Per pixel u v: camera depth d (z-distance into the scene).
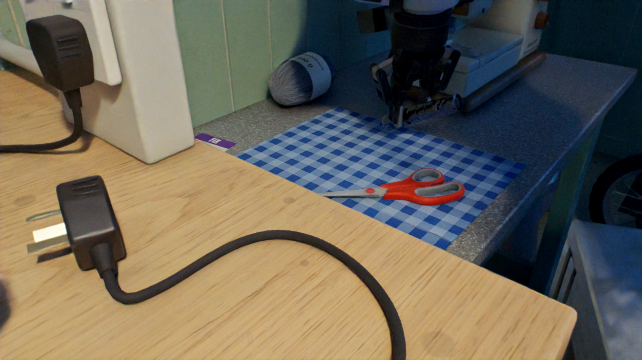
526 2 0.927
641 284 0.315
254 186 0.335
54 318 0.233
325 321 0.230
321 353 0.214
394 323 0.222
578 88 0.941
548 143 0.740
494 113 0.840
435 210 0.588
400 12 0.601
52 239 0.255
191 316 0.233
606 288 0.312
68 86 0.320
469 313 0.234
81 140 0.399
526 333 0.223
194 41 0.747
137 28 0.317
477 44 0.896
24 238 0.287
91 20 0.305
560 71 1.028
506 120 0.814
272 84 0.831
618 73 1.014
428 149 0.725
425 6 0.576
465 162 0.690
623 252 0.343
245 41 0.826
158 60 0.336
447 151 0.719
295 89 0.825
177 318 0.232
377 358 0.212
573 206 1.176
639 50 2.022
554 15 2.133
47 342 0.220
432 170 0.650
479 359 0.211
